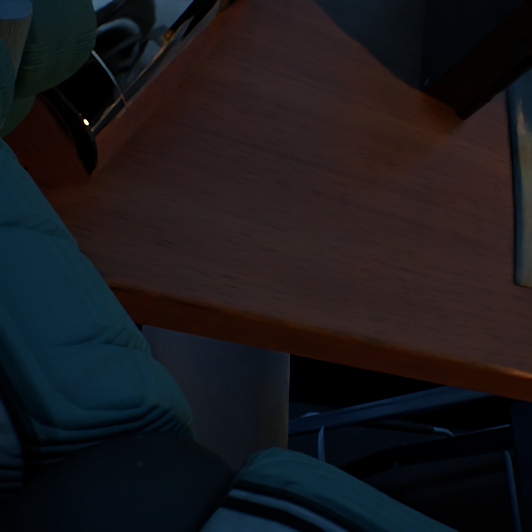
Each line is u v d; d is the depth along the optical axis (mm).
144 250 272
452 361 324
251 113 323
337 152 338
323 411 1555
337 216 323
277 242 302
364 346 309
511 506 1252
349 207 328
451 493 1628
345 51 368
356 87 361
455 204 362
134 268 267
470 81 366
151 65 229
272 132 324
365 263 320
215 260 285
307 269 304
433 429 1354
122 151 284
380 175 345
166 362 602
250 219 300
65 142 223
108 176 277
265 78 335
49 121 218
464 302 339
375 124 357
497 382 349
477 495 1659
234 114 318
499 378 343
